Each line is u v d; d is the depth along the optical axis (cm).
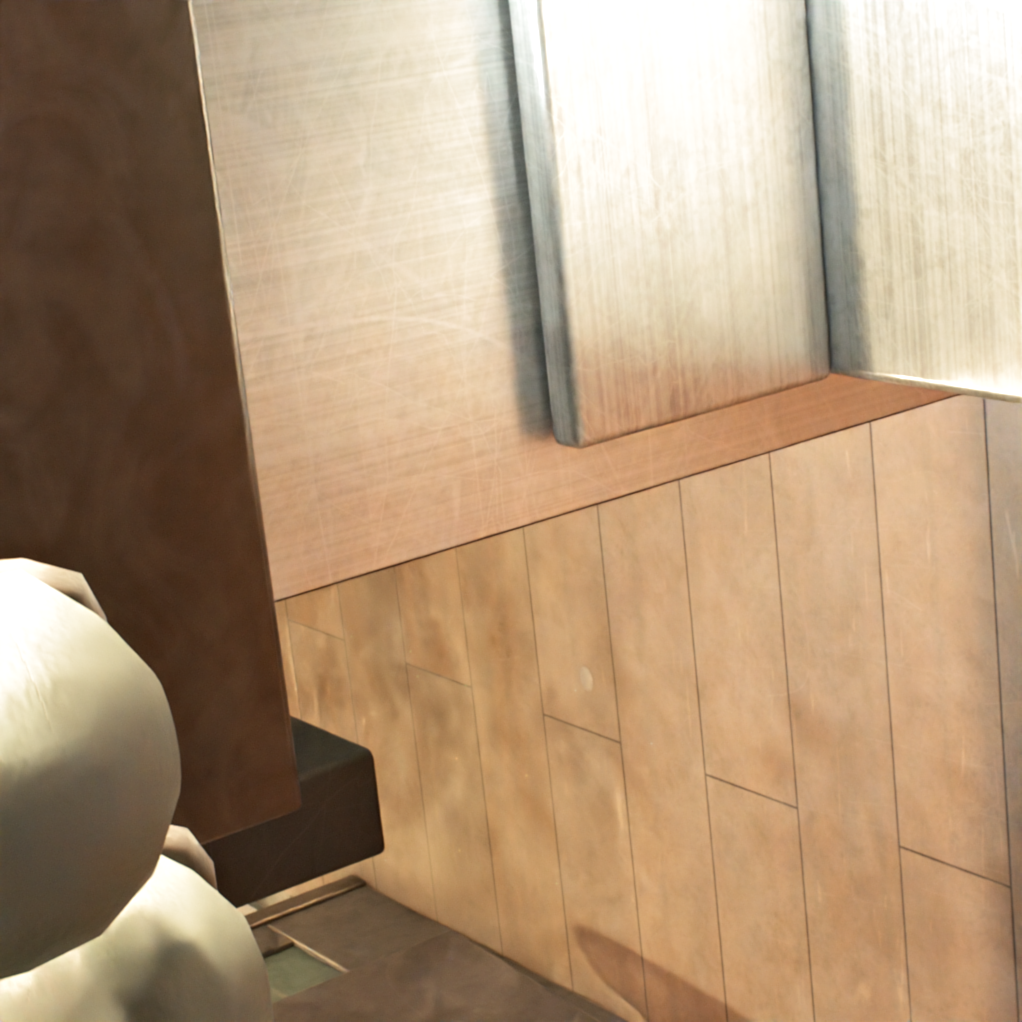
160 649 43.2
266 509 58.1
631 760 218.2
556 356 61.4
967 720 181.0
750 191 63.7
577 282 60.8
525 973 240.2
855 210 64.4
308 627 262.4
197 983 11.3
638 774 217.8
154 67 41.4
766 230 64.2
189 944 11.3
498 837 240.3
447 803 246.9
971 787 182.3
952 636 180.1
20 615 9.7
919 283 63.1
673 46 61.4
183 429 42.8
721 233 63.3
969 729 181.0
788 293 65.0
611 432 62.2
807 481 189.4
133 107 41.3
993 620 176.2
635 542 209.8
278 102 56.6
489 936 246.4
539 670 227.1
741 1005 213.3
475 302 60.7
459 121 59.6
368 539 59.9
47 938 9.7
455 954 224.7
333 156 57.7
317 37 56.9
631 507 209.1
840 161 64.4
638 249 61.8
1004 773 179.1
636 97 61.0
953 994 189.7
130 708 9.8
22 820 9.3
